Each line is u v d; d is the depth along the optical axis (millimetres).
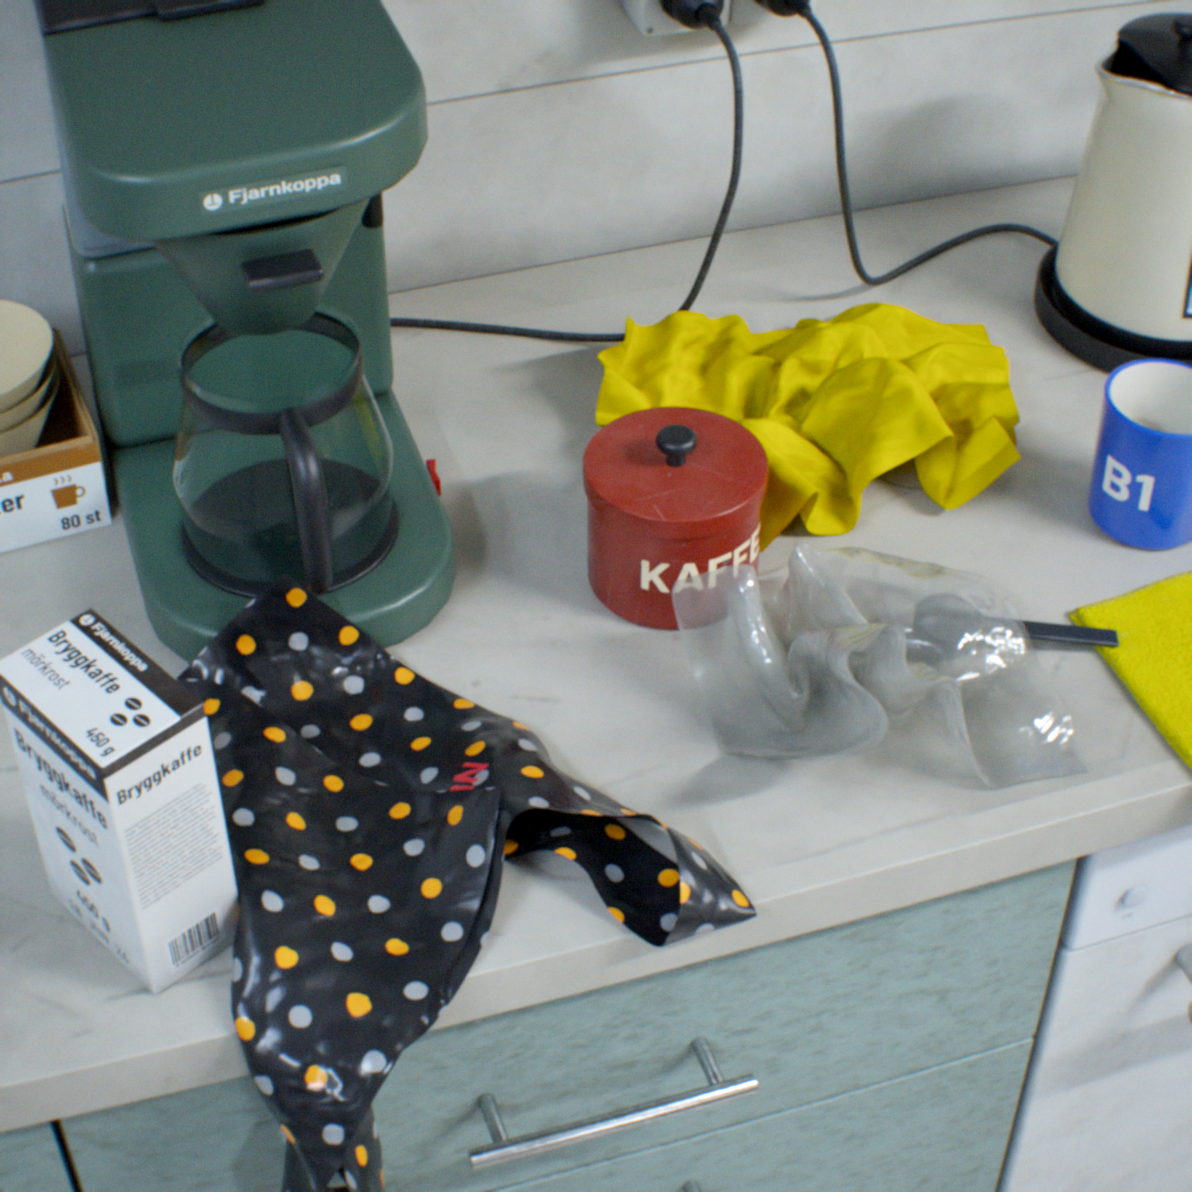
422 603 1280
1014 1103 1415
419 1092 1197
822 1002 1263
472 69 1475
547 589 1333
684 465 1280
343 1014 1084
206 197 1063
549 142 1533
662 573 1274
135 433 1363
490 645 1296
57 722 1008
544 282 1584
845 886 1163
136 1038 1080
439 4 1435
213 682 1222
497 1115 1206
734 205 1618
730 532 1265
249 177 1064
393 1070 1177
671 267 1598
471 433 1450
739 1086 1219
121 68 1133
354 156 1079
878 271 1594
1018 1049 1371
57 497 1350
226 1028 1085
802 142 1600
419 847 1161
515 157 1532
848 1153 1387
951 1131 1412
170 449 1375
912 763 1222
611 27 1487
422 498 1336
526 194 1555
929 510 1388
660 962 1154
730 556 1277
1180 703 1246
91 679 1029
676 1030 1235
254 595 1266
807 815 1193
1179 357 1485
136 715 1011
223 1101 1149
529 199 1559
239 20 1172
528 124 1518
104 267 1281
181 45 1151
